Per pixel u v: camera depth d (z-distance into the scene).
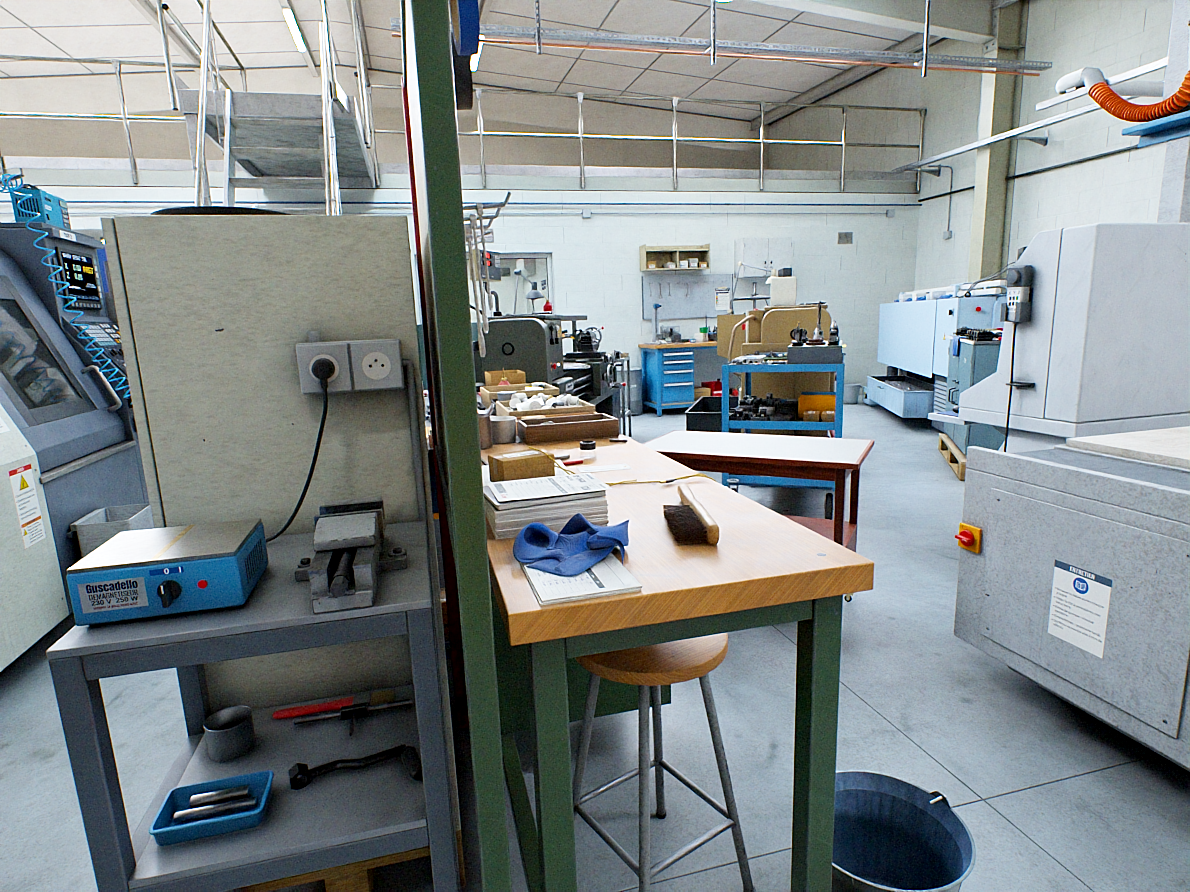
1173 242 2.455
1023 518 1.937
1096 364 2.468
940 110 9.044
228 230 1.140
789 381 4.835
